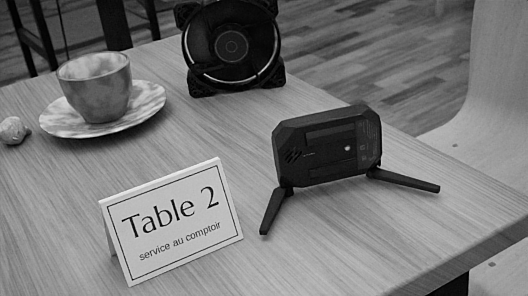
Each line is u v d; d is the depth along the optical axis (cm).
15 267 53.5
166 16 364.2
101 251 54.0
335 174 56.8
